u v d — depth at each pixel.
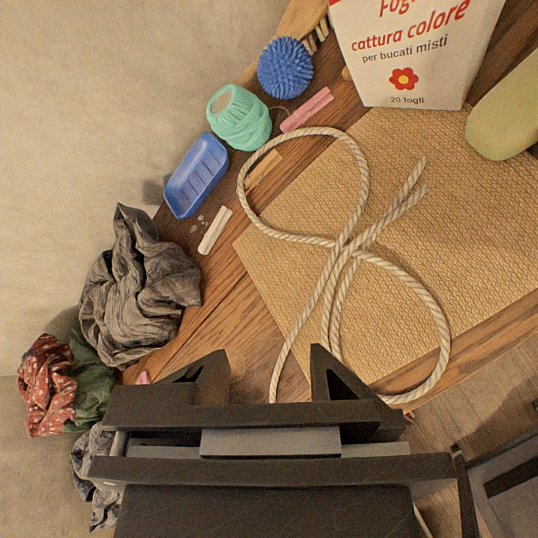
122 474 0.074
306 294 0.293
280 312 0.315
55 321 0.563
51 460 0.590
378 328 0.250
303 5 0.219
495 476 0.633
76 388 0.473
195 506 0.069
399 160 0.218
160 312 0.364
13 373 0.622
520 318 0.178
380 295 0.246
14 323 0.501
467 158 0.182
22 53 0.201
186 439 0.089
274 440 0.075
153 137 0.345
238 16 0.244
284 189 0.300
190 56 0.264
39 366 0.467
